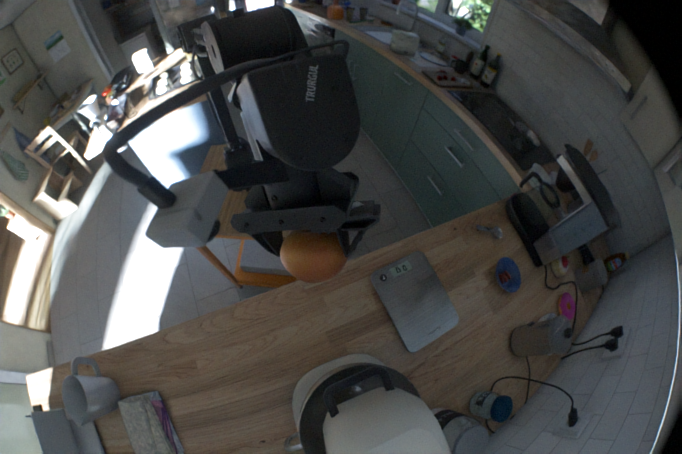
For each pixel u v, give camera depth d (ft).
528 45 1.766
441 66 3.417
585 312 1.651
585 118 1.559
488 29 2.303
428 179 4.537
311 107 0.384
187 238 0.324
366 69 4.551
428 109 3.568
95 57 5.068
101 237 5.557
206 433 1.498
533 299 1.775
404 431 0.563
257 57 0.463
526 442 0.958
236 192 2.653
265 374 1.670
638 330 0.590
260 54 0.457
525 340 1.446
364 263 1.952
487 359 1.623
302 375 1.664
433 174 4.318
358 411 0.688
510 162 2.429
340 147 0.444
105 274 5.152
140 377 1.637
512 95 2.875
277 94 0.352
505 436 1.209
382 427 0.586
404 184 5.787
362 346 1.726
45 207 5.077
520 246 1.982
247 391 1.625
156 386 1.618
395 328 1.764
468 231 2.045
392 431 0.571
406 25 4.144
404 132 4.573
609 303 1.368
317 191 0.697
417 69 3.254
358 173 5.972
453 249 1.981
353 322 1.791
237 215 0.714
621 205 1.440
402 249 1.989
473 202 3.565
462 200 3.820
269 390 1.628
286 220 0.669
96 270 5.203
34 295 4.944
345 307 1.833
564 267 1.703
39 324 4.605
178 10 4.329
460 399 1.527
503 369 1.574
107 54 5.626
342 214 0.599
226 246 5.322
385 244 5.260
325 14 4.760
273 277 4.537
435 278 1.831
